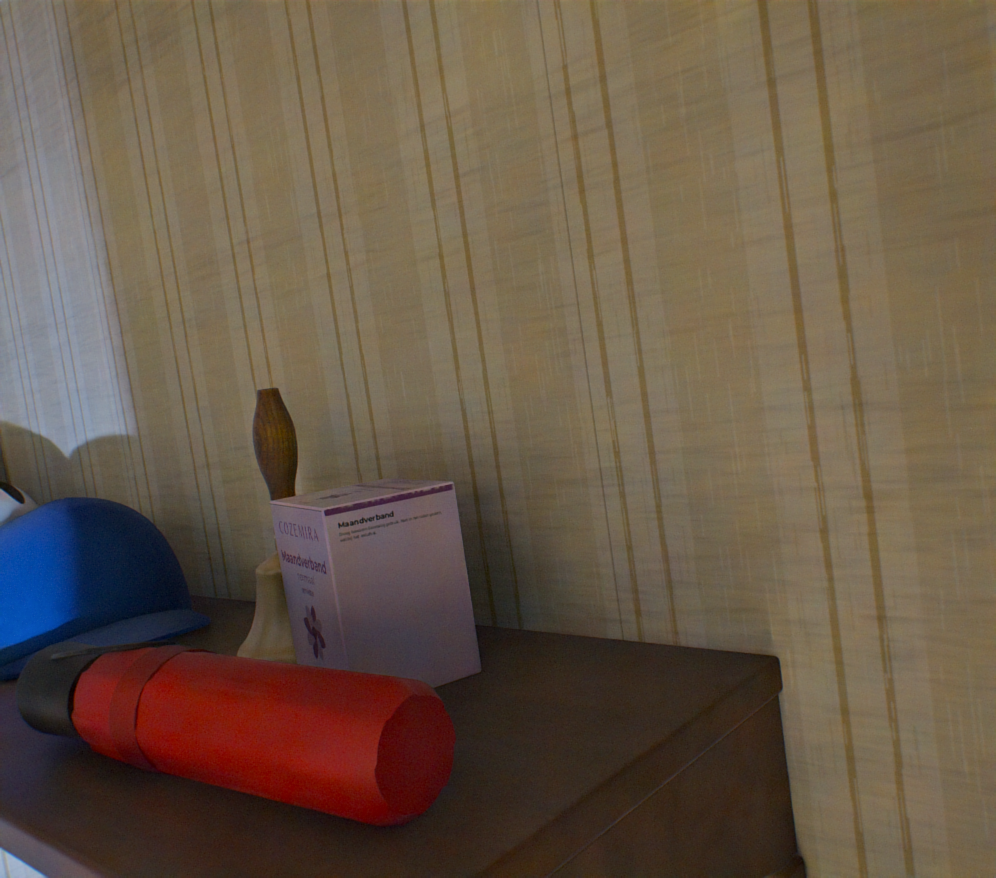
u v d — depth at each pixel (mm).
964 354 361
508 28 482
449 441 557
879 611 398
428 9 516
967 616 375
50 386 919
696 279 432
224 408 716
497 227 507
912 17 355
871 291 380
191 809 353
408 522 448
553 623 524
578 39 455
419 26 522
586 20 450
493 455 535
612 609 494
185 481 772
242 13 627
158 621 603
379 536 440
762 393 419
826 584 412
